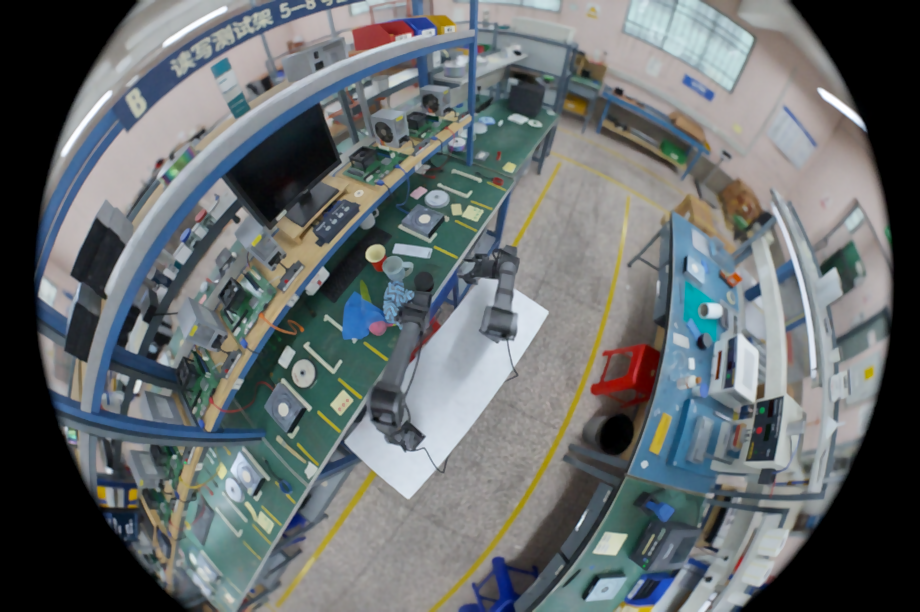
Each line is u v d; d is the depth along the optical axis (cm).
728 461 47.7
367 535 103.9
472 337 98.8
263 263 64.3
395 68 368.3
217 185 282.5
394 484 70.8
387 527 108.9
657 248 216.8
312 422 78.2
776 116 103.2
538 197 242.2
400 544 102.6
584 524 68.3
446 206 129.1
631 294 191.4
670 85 213.9
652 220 236.0
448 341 97.9
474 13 64.6
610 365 163.5
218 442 47.3
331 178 84.7
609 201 245.4
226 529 41.1
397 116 86.7
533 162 271.5
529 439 141.5
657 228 230.5
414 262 112.7
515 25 144.0
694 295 107.5
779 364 53.0
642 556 41.3
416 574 89.6
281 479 63.5
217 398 47.8
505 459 135.5
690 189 278.0
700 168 278.8
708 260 120.1
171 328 161.0
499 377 91.3
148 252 21.3
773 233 199.2
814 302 30.1
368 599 70.6
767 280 80.0
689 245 125.2
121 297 15.8
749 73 97.9
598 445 116.6
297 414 75.6
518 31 148.3
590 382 158.3
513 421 147.7
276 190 60.7
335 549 93.5
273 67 166.6
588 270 202.1
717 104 178.9
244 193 50.5
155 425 23.3
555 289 193.4
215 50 15.2
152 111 162.6
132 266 17.9
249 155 46.3
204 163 27.3
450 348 96.6
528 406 152.3
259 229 59.0
